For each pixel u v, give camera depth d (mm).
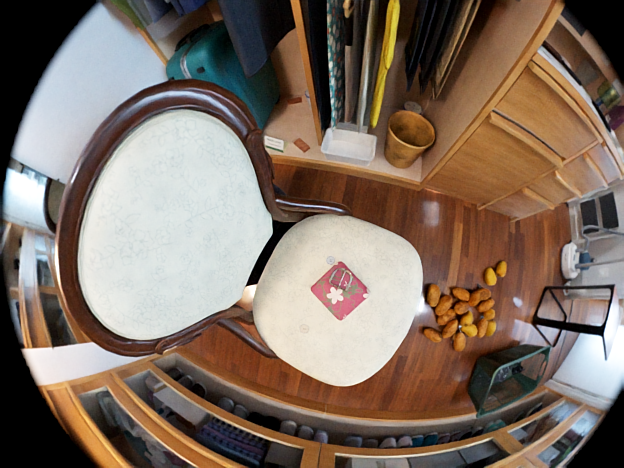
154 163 178
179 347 894
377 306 496
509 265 912
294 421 753
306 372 496
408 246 545
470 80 428
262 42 417
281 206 463
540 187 535
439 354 859
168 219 221
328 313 495
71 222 94
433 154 802
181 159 210
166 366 745
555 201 544
